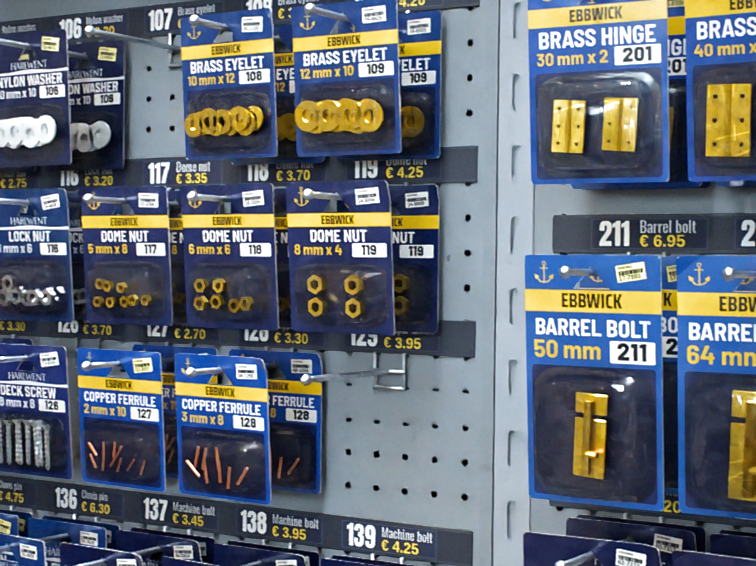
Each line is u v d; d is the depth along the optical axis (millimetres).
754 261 867
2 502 1317
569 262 924
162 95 1220
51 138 1176
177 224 1200
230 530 1182
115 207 1153
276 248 1147
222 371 1091
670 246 985
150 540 1194
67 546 1154
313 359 1129
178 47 1198
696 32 890
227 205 1185
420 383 1090
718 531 970
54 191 1183
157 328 1221
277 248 1147
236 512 1179
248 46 1079
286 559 1123
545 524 1037
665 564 962
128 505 1239
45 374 1192
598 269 914
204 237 1110
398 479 1101
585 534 992
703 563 880
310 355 1130
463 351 1069
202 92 1108
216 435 1097
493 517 1059
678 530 957
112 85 1236
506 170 1052
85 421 1171
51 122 1174
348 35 1040
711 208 972
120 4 1244
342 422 1127
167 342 1213
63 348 1179
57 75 1181
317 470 1127
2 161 1224
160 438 1127
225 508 1184
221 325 1108
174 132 1213
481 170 1063
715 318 880
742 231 959
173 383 1202
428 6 1083
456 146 1072
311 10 1004
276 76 1147
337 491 1129
